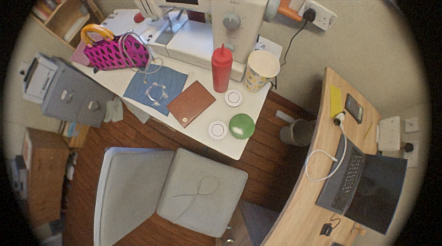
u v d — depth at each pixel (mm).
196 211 615
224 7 199
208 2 211
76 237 838
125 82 446
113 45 318
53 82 526
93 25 229
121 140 1147
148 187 457
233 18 204
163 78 441
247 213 756
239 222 666
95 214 217
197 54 379
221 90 404
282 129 1112
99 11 727
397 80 239
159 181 538
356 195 313
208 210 616
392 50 185
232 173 653
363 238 247
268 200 1028
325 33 375
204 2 214
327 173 378
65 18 527
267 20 219
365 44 273
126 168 309
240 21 216
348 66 424
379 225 152
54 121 874
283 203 1020
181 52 389
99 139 1148
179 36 397
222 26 251
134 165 343
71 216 916
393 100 319
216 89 405
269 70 352
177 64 454
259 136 1144
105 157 249
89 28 227
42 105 493
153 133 1158
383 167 252
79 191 1012
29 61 372
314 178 377
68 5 471
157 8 259
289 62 671
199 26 405
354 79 453
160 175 537
